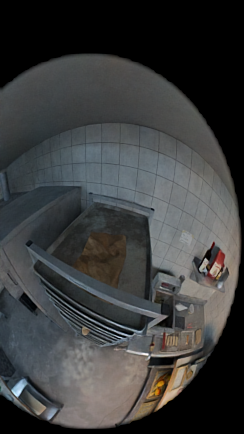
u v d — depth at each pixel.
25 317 1.460
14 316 1.399
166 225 0.639
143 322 0.212
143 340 0.641
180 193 0.458
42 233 0.571
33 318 1.488
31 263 0.526
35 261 0.369
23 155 0.951
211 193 0.232
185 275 0.689
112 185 0.728
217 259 0.256
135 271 0.358
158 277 0.731
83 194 0.895
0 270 0.795
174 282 0.653
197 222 0.436
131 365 0.886
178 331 0.536
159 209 0.619
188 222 0.499
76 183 0.868
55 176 0.928
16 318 1.383
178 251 0.656
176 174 0.416
